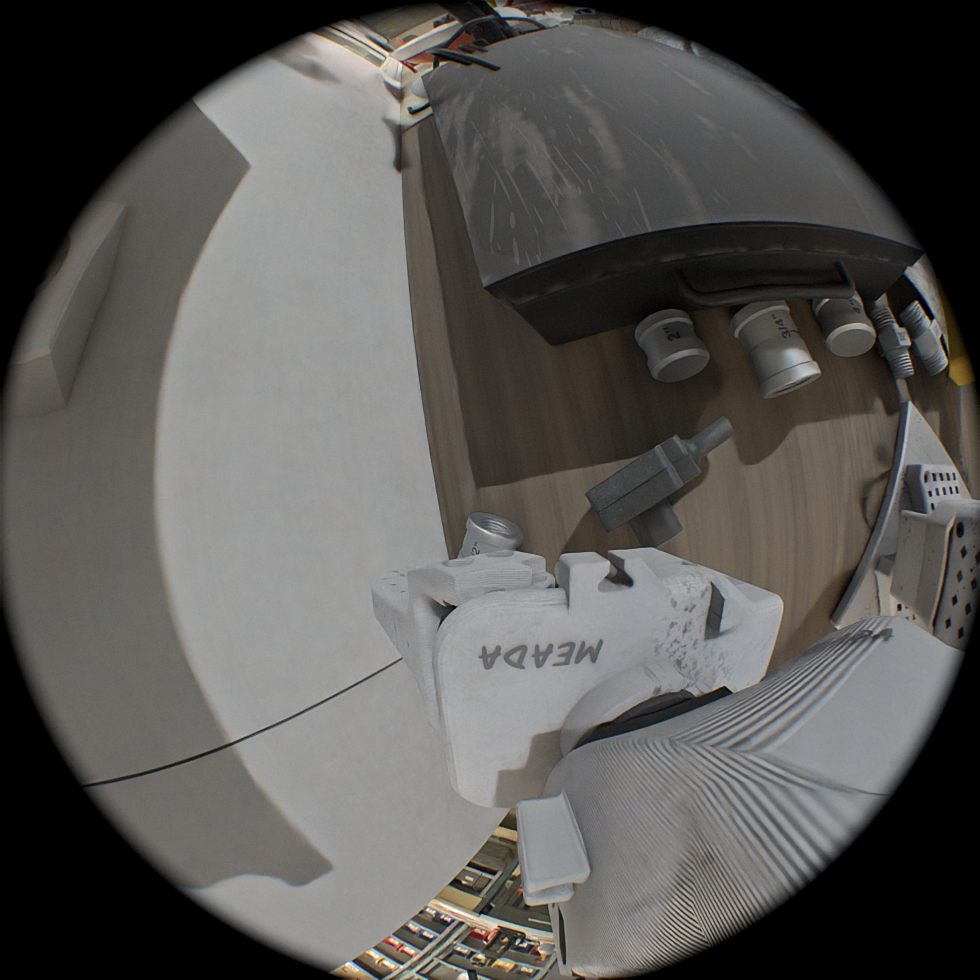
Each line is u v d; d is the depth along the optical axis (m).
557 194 0.080
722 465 0.128
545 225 0.085
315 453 0.140
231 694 0.078
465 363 0.194
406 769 0.138
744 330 0.097
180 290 0.068
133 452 0.060
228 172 0.060
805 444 0.102
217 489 0.094
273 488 0.118
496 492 0.190
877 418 0.069
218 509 0.094
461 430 0.199
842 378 0.081
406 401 0.206
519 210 0.088
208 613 0.081
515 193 0.088
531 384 0.175
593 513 0.163
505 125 0.082
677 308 0.121
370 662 0.144
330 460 0.148
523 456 0.180
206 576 0.084
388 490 0.181
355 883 0.064
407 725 0.151
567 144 0.072
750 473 0.121
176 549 0.074
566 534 0.171
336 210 0.150
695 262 0.082
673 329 0.110
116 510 0.052
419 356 0.212
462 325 0.193
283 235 0.115
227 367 0.098
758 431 0.116
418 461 0.208
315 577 0.130
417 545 0.194
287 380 0.128
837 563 0.092
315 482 0.139
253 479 0.110
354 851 0.081
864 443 0.078
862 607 0.072
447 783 0.160
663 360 0.115
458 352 0.196
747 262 0.073
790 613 0.108
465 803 0.167
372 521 0.167
